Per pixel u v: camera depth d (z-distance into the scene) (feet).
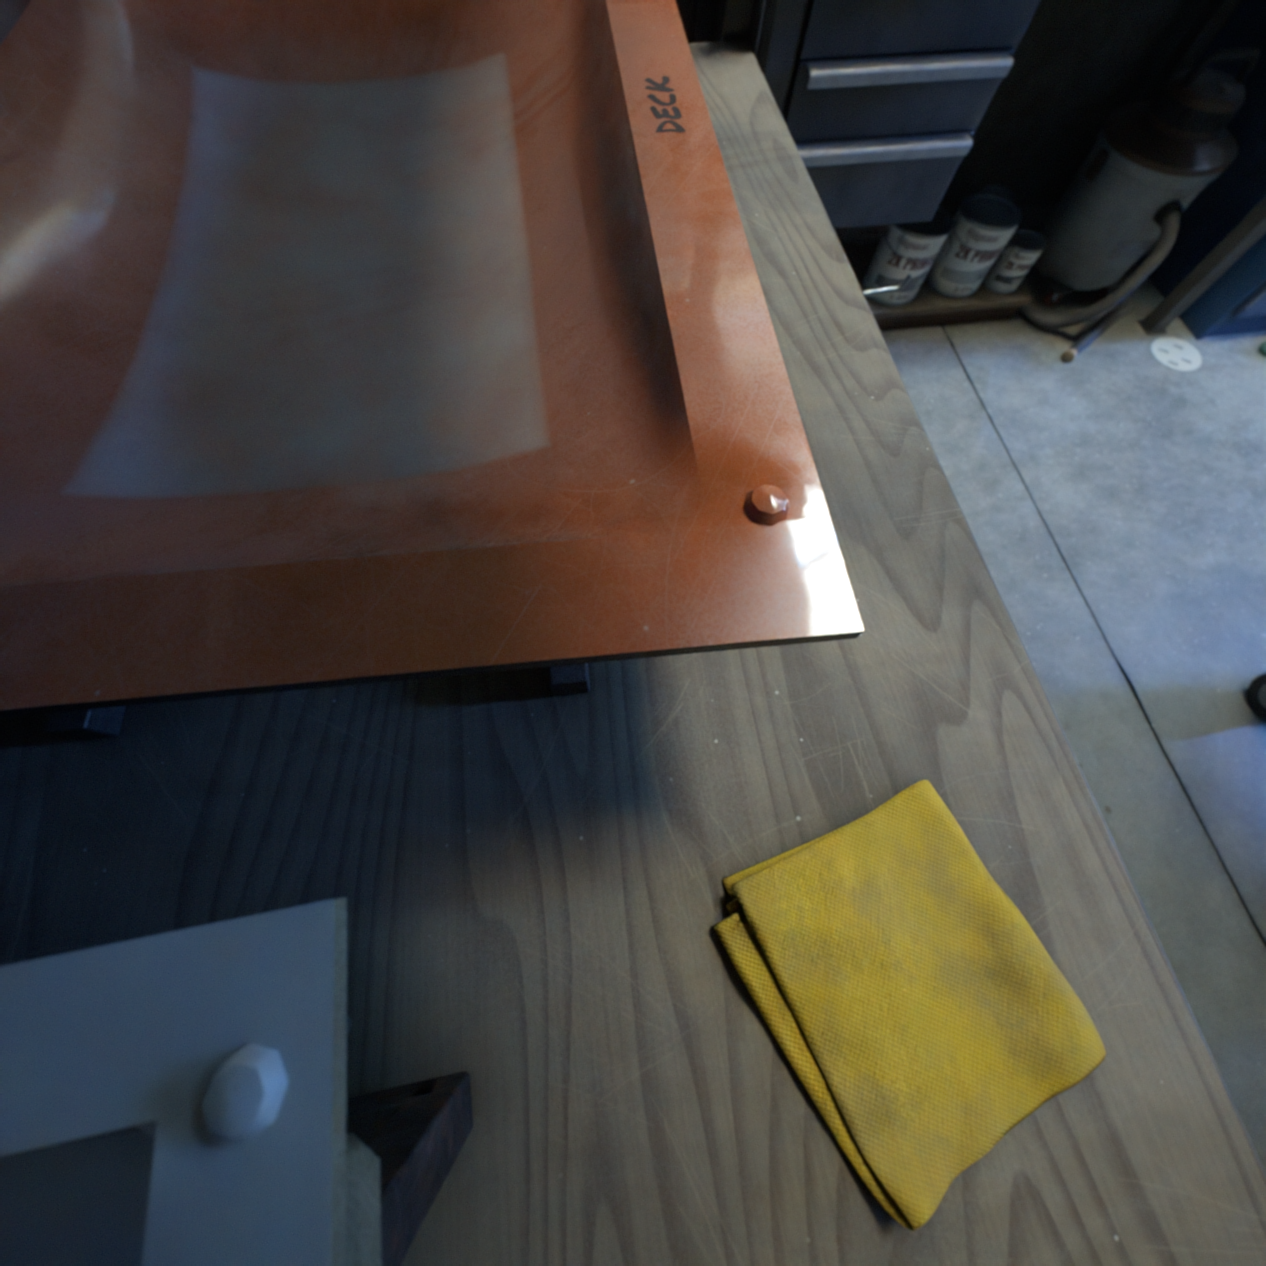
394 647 0.687
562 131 1.475
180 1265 0.417
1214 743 3.941
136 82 1.498
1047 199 6.387
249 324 1.348
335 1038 0.478
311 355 1.323
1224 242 4.877
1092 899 0.999
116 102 1.449
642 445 0.915
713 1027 0.918
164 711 1.120
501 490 0.996
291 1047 0.471
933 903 0.978
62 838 1.024
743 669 1.167
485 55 1.652
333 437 1.174
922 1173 0.818
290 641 0.689
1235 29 4.960
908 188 3.980
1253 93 4.892
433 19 1.662
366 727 1.111
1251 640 4.261
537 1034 0.912
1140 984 0.948
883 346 1.550
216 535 0.961
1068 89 5.413
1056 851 1.031
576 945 0.963
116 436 1.114
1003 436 5.042
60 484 1.020
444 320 1.361
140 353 1.237
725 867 1.015
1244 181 5.028
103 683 0.665
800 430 0.830
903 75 3.287
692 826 1.042
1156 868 3.611
